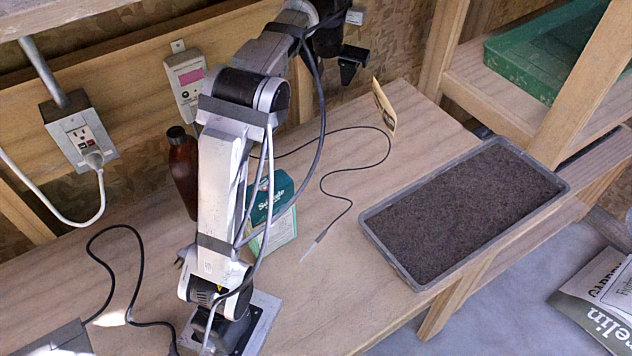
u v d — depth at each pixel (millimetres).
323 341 701
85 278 783
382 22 1077
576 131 855
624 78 1066
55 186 866
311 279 770
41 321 735
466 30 1240
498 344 1535
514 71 1034
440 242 765
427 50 1098
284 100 517
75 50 711
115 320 732
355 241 817
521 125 972
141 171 966
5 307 753
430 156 947
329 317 726
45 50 686
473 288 1538
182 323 726
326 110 1189
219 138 484
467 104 1072
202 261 575
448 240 767
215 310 593
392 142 977
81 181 893
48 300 759
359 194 887
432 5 1140
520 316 1596
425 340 1520
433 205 812
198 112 511
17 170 521
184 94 764
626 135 1459
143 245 824
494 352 1518
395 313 727
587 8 1248
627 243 1734
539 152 939
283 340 704
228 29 770
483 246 742
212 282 591
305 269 783
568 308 1565
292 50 559
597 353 1507
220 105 496
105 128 757
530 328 1567
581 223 1842
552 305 1598
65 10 319
